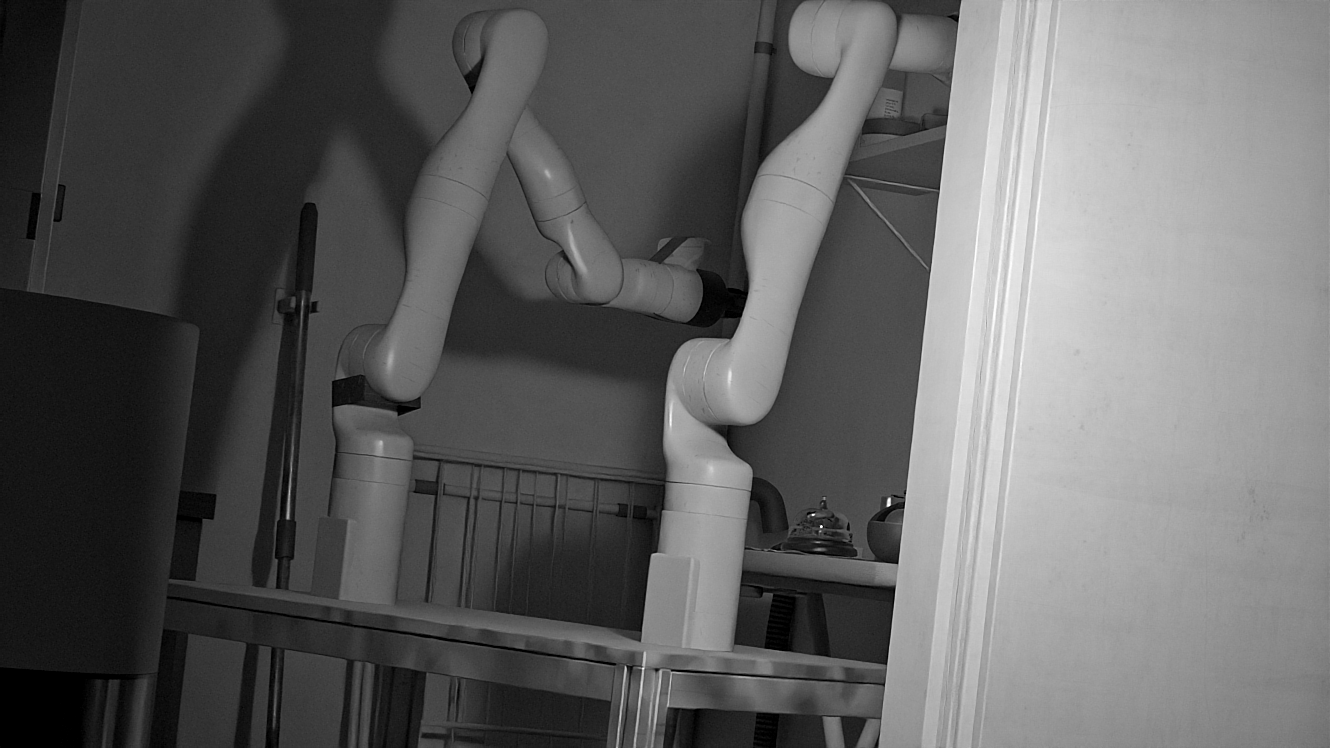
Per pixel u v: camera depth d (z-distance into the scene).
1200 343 2.711
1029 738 2.645
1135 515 2.684
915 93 4.511
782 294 3.139
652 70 5.087
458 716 4.914
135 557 1.524
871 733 3.605
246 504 4.777
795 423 4.809
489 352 4.954
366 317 4.868
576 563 5.007
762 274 3.131
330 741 4.823
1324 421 2.745
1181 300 2.707
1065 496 2.665
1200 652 2.698
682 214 5.103
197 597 3.281
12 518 1.460
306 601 3.198
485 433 4.947
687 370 3.115
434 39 4.928
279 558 4.579
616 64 5.060
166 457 1.548
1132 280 2.693
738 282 5.096
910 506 2.790
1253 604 2.716
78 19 2.396
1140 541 2.685
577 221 3.663
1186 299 2.708
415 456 4.896
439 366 4.918
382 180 4.885
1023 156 2.694
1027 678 2.647
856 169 4.221
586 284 3.671
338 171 4.855
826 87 4.887
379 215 4.882
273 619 3.195
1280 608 2.724
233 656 4.761
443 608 3.554
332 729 4.825
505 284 4.969
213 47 4.774
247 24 4.798
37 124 2.355
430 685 4.896
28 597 1.465
